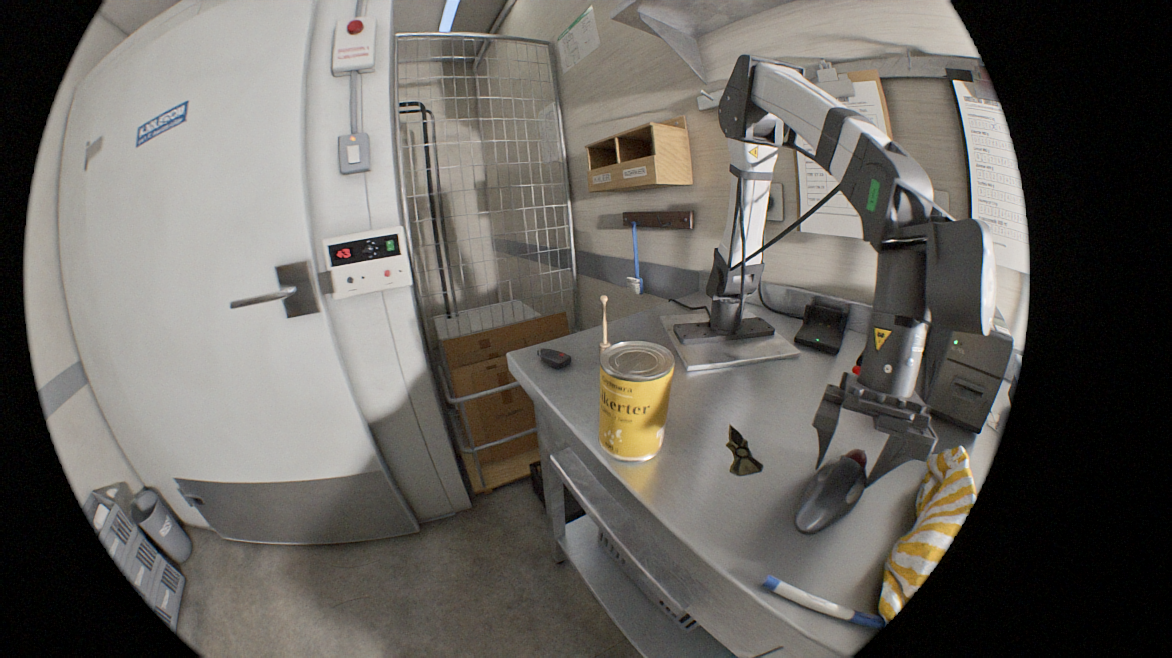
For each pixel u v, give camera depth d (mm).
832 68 258
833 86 275
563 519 639
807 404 244
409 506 876
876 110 212
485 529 879
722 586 104
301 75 512
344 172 634
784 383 300
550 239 1611
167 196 385
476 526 894
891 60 137
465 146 2472
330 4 524
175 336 438
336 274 649
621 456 255
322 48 559
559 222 1484
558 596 575
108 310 268
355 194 689
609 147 918
